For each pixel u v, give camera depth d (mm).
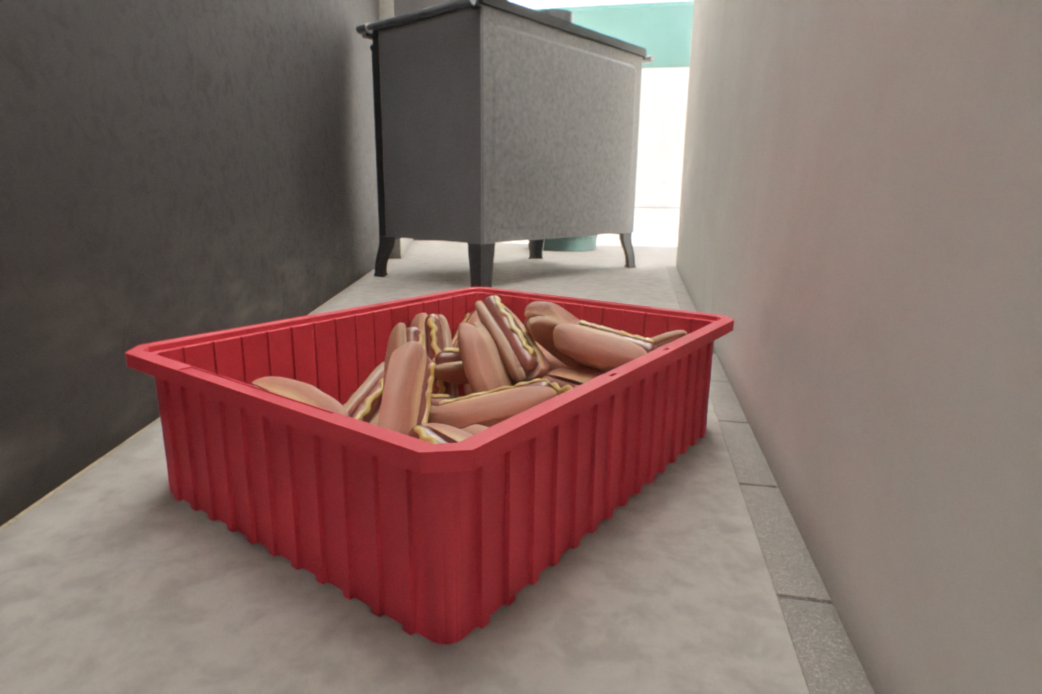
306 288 1590
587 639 441
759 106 913
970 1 323
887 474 393
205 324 1012
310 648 431
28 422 619
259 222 1258
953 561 309
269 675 407
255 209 1236
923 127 370
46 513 609
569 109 2199
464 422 702
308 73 1614
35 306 629
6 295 591
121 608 471
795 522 598
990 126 298
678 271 2517
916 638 343
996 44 297
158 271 867
